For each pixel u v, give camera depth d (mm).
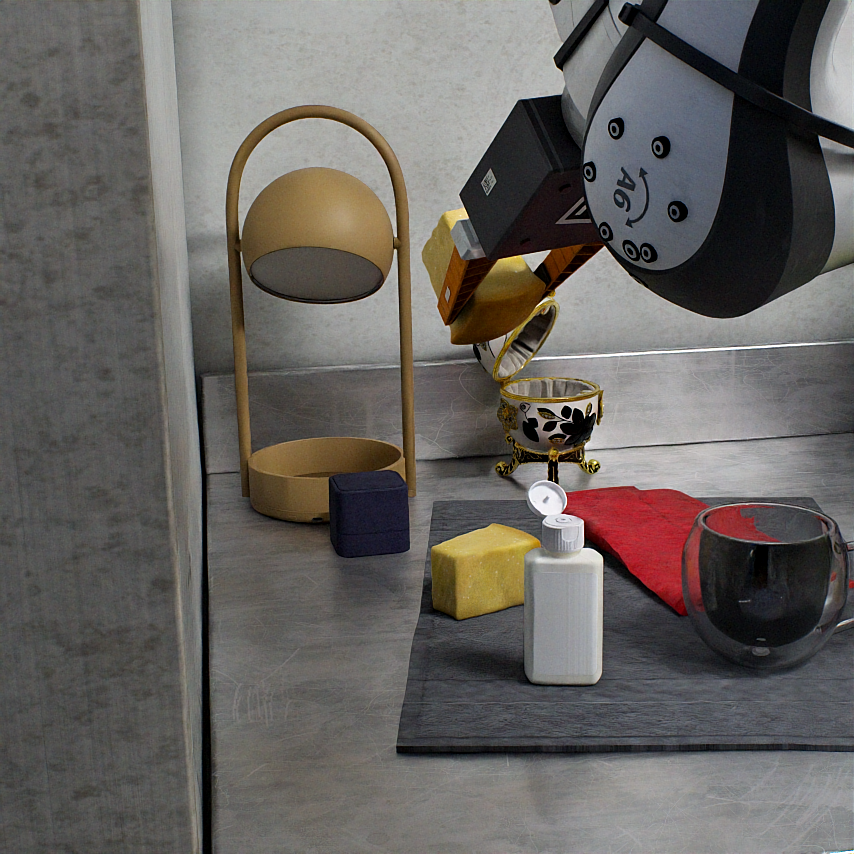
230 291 1117
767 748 720
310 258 1073
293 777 705
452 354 1266
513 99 1219
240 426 1143
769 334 1309
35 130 403
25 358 418
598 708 763
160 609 444
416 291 1246
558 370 1267
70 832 457
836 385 1314
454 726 746
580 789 687
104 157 408
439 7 1191
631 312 1283
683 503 1101
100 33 400
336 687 806
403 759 721
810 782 688
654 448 1293
